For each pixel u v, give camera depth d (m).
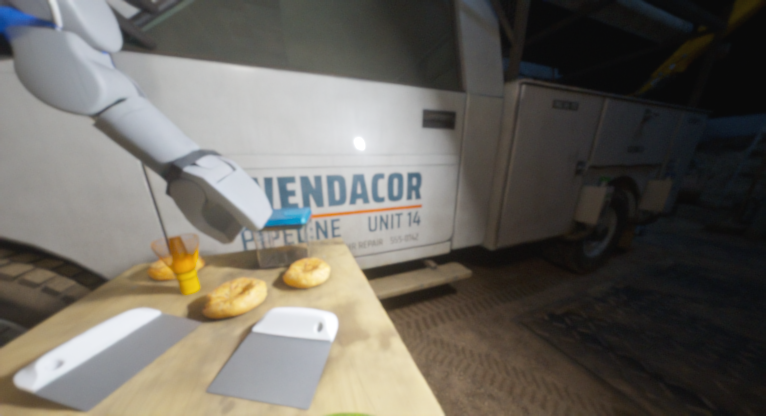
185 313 0.339
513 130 1.147
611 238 1.919
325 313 0.302
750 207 3.394
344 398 0.214
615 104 1.362
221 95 0.688
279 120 0.762
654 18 1.751
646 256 2.248
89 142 0.615
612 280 1.802
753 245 2.490
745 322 1.327
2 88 0.537
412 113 0.931
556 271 1.974
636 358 1.099
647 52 2.101
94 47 0.231
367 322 0.315
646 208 1.843
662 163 1.826
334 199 0.908
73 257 0.667
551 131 1.221
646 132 1.576
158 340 0.282
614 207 1.784
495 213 1.286
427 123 0.961
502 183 1.221
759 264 2.040
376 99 0.862
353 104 0.836
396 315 1.437
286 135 0.782
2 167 0.570
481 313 1.445
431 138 0.996
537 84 1.099
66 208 0.633
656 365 1.060
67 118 0.588
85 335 0.262
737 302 1.511
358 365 0.248
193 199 0.287
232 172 0.334
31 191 0.600
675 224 3.317
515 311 1.460
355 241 0.996
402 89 0.888
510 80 1.111
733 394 0.926
